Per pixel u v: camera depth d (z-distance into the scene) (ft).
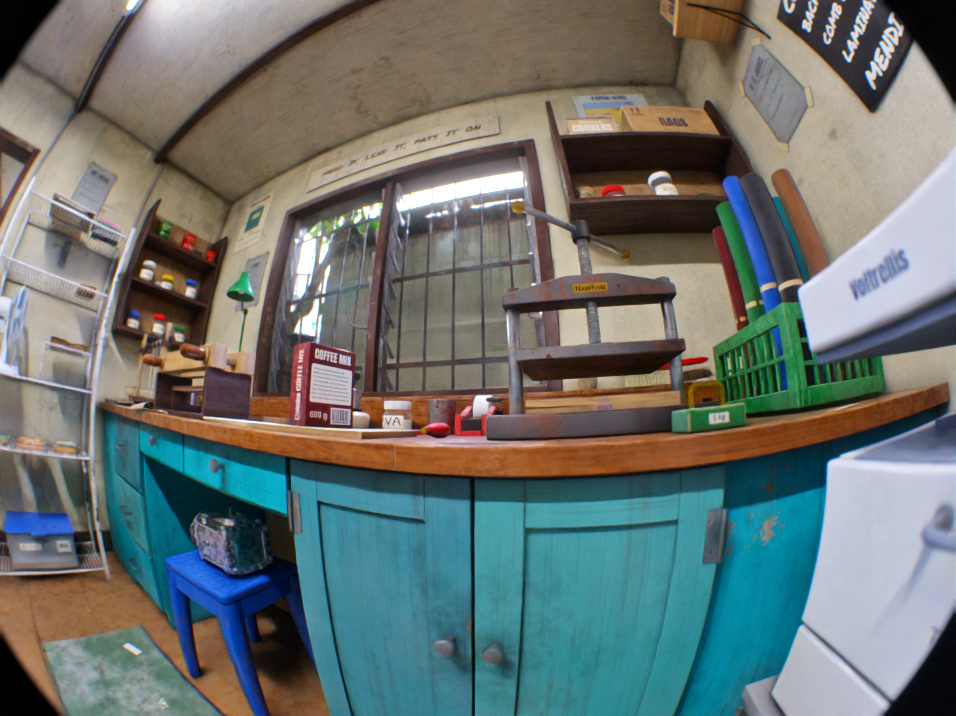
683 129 2.656
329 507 1.407
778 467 0.910
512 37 3.097
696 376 2.777
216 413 2.380
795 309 1.272
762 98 1.660
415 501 1.275
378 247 4.312
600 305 2.105
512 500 1.169
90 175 2.399
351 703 1.124
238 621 1.499
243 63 2.778
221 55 2.457
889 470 0.250
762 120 1.841
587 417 1.524
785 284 1.431
